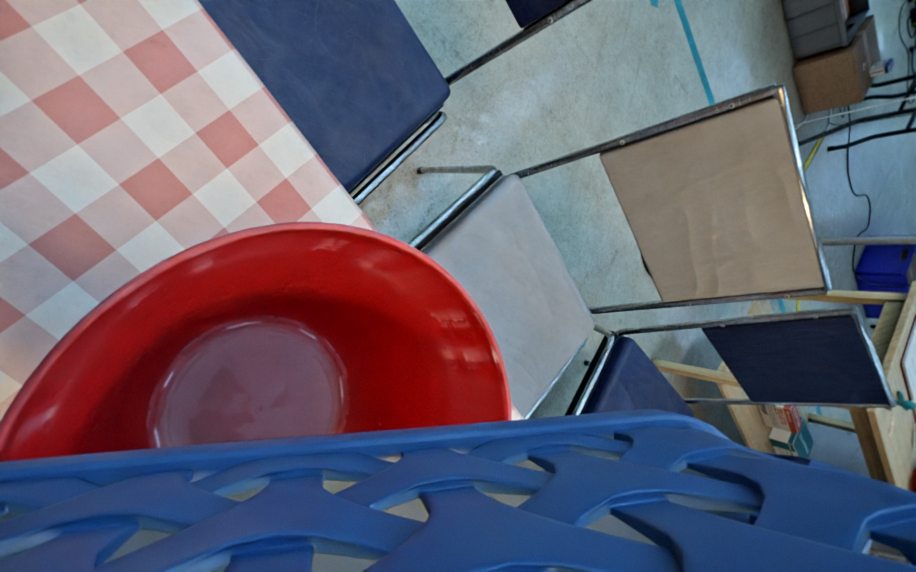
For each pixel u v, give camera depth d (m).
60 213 0.312
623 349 1.158
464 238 0.851
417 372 0.396
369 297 0.367
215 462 0.065
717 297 0.920
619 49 1.796
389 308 0.371
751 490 0.051
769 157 0.715
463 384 0.370
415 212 1.321
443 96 0.813
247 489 0.059
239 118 0.370
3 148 0.295
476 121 1.426
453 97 1.374
